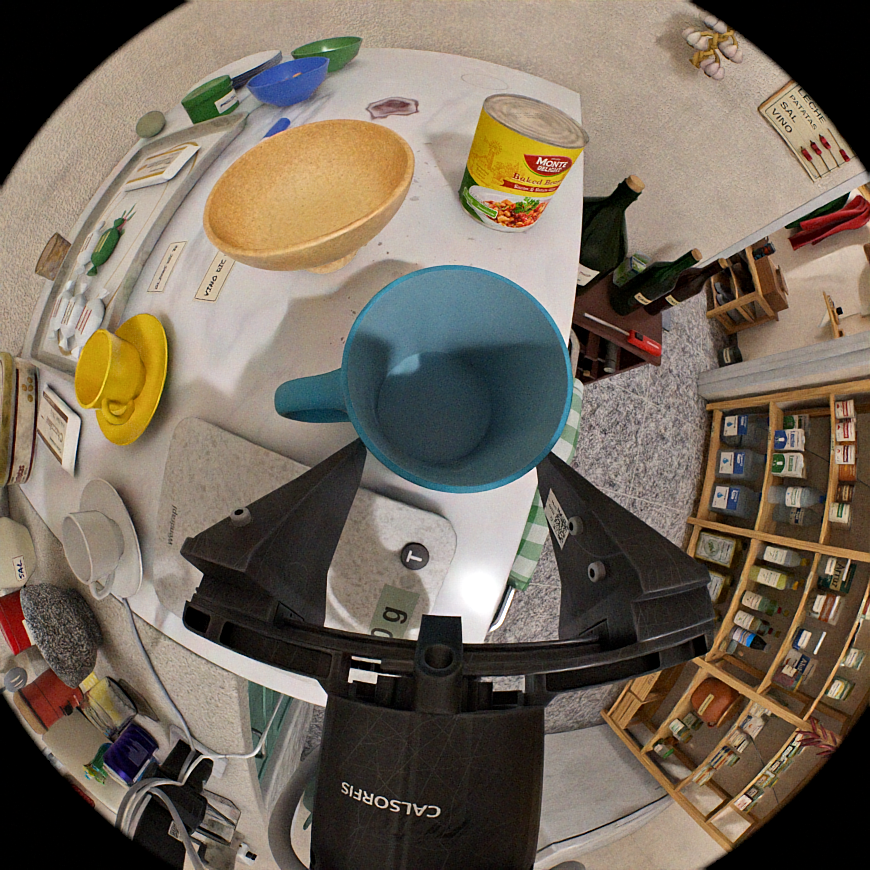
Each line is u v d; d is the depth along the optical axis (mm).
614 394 1206
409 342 172
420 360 199
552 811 518
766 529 804
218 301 187
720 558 984
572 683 62
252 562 61
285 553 76
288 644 70
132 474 173
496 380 185
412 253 206
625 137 321
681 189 370
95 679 130
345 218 166
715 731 542
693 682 749
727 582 904
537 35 150
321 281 198
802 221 450
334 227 166
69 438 148
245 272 190
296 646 70
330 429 196
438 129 214
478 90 225
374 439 109
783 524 784
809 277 591
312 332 196
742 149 161
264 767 316
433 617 68
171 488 163
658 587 54
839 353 370
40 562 130
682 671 1020
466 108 220
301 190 156
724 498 1078
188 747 141
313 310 197
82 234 139
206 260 185
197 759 127
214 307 187
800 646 329
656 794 430
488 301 125
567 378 109
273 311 193
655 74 132
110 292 165
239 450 171
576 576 89
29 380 120
